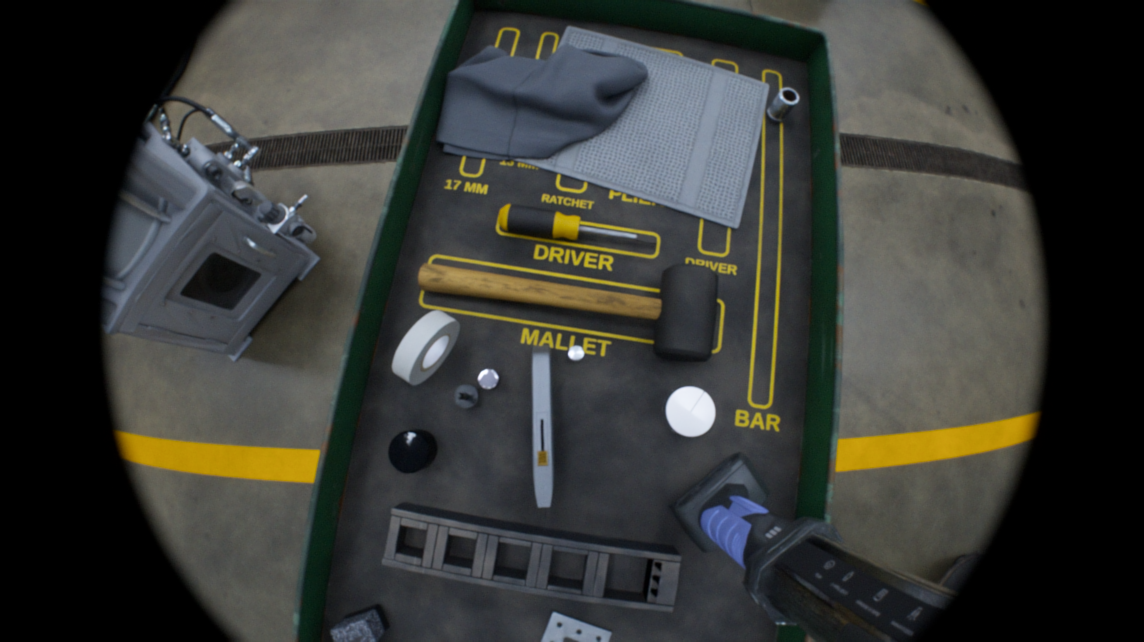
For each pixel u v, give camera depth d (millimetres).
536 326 430
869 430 1239
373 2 1545
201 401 1204
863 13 1614
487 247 446
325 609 368
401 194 423
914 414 1252
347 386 376
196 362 1229
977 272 1364
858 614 150
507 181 463
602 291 405
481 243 447
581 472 401
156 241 801
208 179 943
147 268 788
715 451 408
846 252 1361
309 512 337
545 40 506
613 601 350
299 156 1388
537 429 372
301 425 1202
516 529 368
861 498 1196
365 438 402
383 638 363
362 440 402
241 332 1187
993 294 1349
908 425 1245
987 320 1327
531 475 400
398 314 429
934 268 1360
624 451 406
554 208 457
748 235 457
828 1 1616
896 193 1417
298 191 1359
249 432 1191
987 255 1381
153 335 896
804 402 422
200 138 1402
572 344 426
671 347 377
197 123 1417
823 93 462
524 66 473
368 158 1390
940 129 1492
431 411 410
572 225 425
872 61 1549
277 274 1183
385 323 427
